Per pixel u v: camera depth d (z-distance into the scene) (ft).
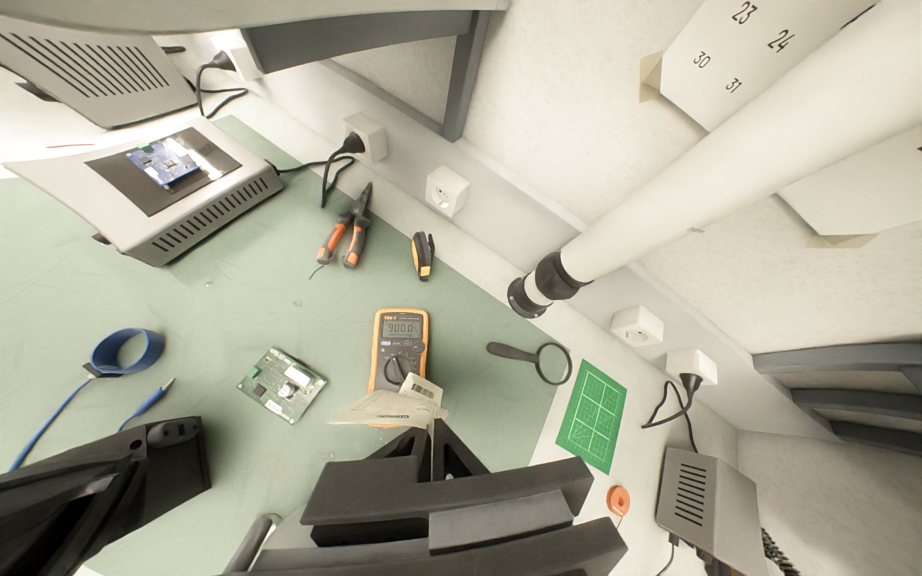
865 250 0.590
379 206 1.446
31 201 0.855
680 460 1.166
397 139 1.223
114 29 0.171
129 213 0.798
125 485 0.486
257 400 0.832
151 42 1.036
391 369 0.971
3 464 0.585
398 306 1.207
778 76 0.461
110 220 0.764
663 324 1.193
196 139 1.025
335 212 1.327
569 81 0.729
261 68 0.325
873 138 0.291
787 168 0.357
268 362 0.900
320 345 1.018
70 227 0.856
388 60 0.987
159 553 0.585
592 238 0.807
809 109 0.303
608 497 1.086
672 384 1.529
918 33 0.243
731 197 0.447
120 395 0.701
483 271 1.471
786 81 0.328
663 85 0.597
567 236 1.131
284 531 0.547
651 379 1.511
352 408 0.381
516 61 0.760
